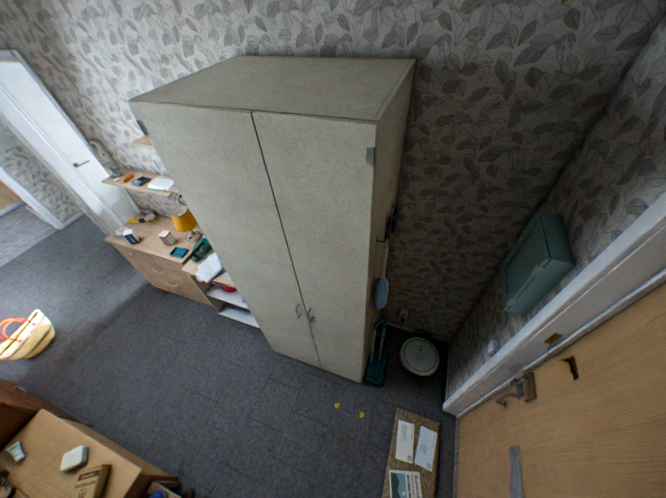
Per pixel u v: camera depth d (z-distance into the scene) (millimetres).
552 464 894
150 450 1907
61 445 1581
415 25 903
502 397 1250
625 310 748
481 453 1447
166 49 1281
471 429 1664
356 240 893
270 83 850
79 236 3591
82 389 2222
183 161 912
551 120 959
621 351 731
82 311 2757
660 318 645
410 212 1468
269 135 713
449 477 1722
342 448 1856
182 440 1939
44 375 2319
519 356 1118
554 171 1074
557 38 810
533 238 989
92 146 1996
